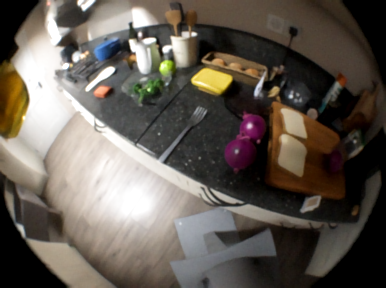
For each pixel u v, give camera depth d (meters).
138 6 0.492
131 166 1.222
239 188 0.268
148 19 0.570
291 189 0.228
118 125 0.386
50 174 1.040
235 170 0.263
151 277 0.528
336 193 0.164
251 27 0.401
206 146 0.336
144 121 0.391
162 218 0.932
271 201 0.238
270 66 0.492
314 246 0.430
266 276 0.101
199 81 0.428
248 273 0.134
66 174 1.094
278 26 0.319
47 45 0.627
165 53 0.643
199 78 0.444
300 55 0.350
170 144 0.342
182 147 0.336
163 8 0.479
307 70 0.375
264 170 0.288
